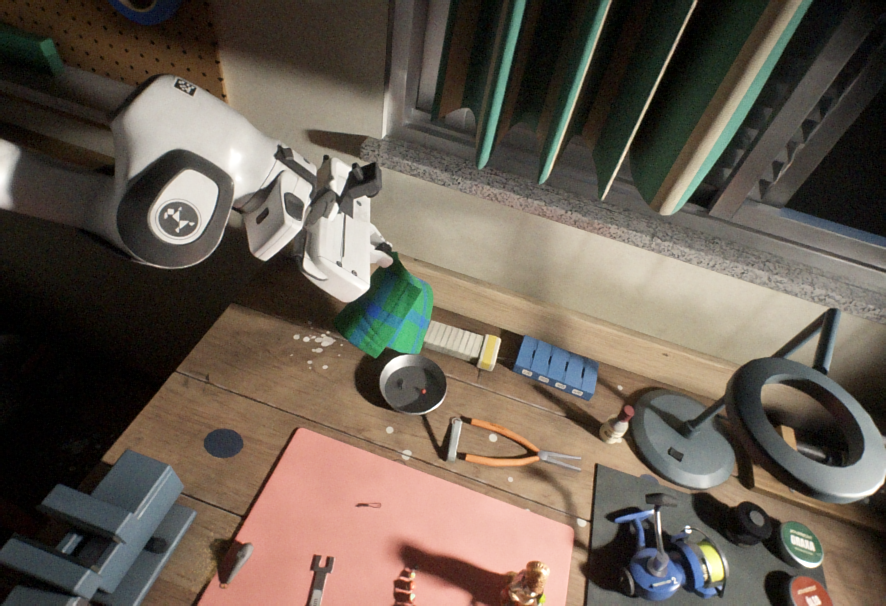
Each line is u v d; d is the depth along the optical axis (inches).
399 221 33.43
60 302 57.08
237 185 19.75
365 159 29.02
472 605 24.66
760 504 30.75
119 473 23.05
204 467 27.12
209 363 31.26
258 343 32.76
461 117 29.07
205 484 26.56
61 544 21.33
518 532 27.29
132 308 53.03
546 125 21.76
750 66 15.98
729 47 16.48
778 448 16.48
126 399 64.15
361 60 26.31
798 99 22.51
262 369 31.56
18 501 54.78
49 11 28.80
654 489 30.17
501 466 29.78
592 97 22.56
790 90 22.66
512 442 30.91
